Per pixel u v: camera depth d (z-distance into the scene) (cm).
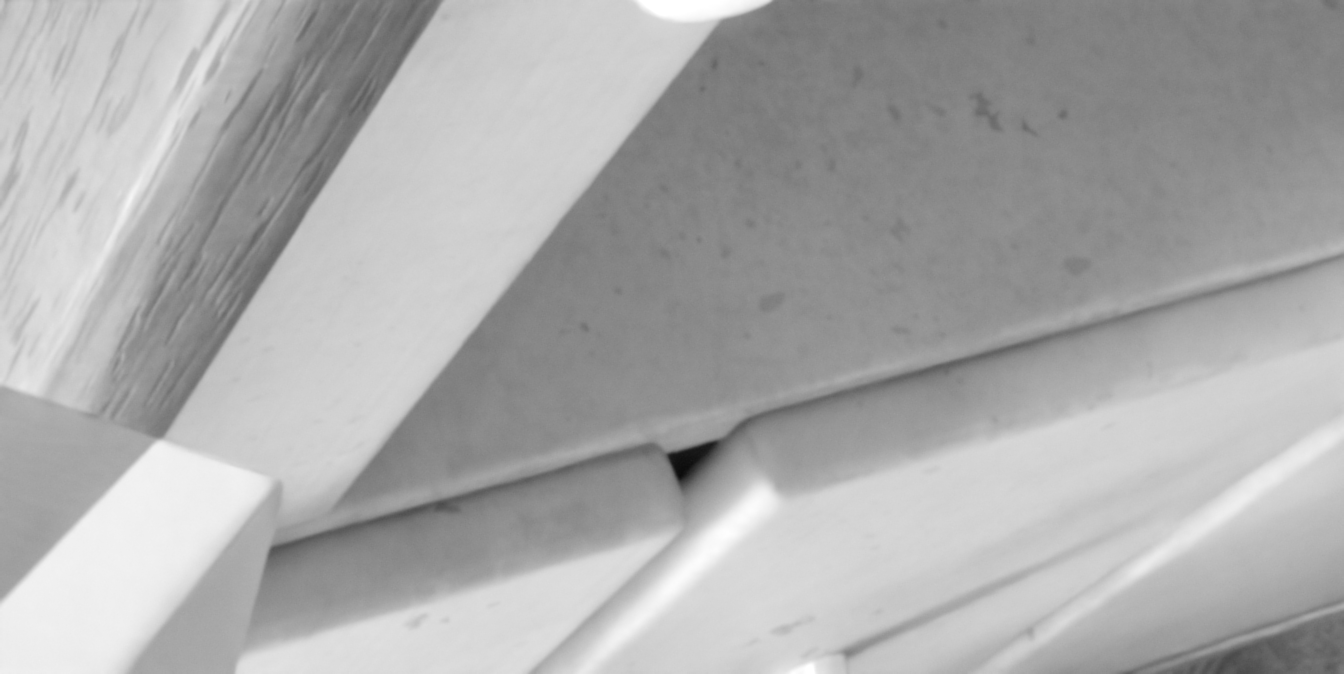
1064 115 72.0
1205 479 83.2
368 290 50.1
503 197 48.5
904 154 70.1
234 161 34.5
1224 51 74.4
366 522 62.8
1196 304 71.7
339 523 62.4
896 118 70.4
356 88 33.9
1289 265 72.9
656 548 66.0
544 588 65.5
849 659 88.2
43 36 36.0
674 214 67.5
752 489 66.8
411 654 66.6
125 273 36.4
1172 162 72.6
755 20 70.1
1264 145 73.7
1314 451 86.1
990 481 72.8
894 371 68.1
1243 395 74.7
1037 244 70.4
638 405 65.5
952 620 88.7
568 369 65.2
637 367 65.8
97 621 6.9
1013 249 70.2
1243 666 149.4
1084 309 70.2
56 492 7.5
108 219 35.6
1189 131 73.1
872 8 71.3
